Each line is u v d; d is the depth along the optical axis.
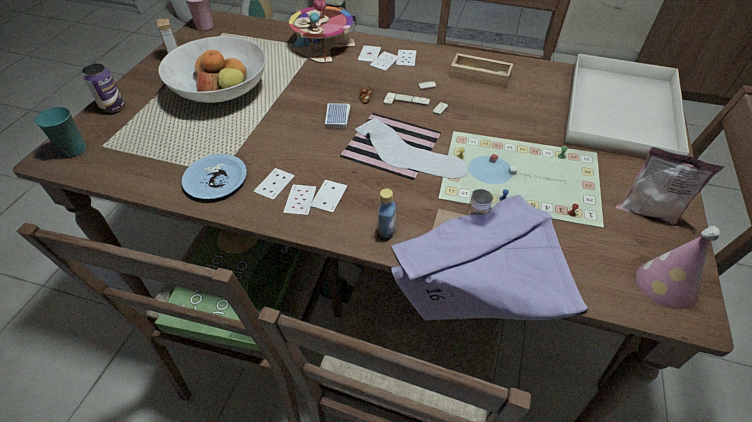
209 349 1.222
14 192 2.165
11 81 2.766
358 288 1.282
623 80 1.386
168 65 1.322
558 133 1.232
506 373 1.580
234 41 1.395
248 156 1.183
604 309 0.887
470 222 1.005
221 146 1.208
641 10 2.633
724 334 0.852
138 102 1.339
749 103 1.085
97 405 1.524
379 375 1.121
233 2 3.377
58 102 2.627
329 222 1.035
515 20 3.221
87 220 1.319
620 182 1.110
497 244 0.967
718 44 2.305
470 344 1.171
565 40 2.872
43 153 1.195
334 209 1.061
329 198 1.082
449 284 0.931
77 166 1.163
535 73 1.422
